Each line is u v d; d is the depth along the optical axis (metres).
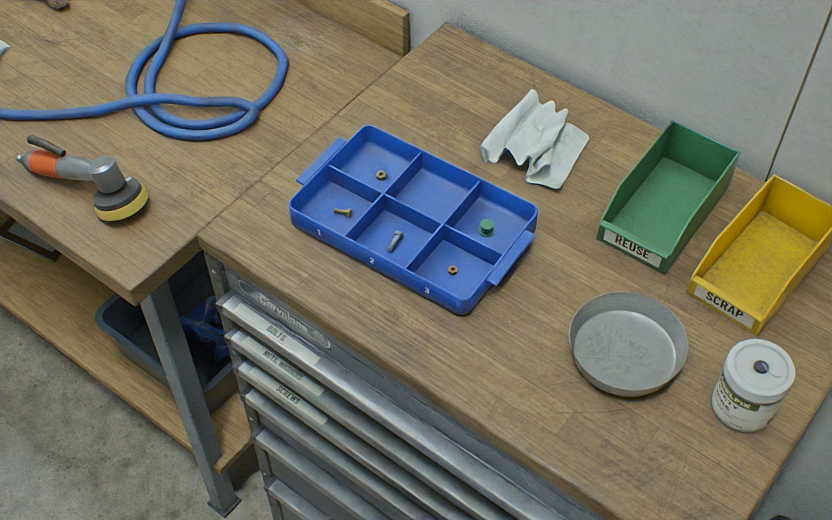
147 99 1.747
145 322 2.351
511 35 1.685
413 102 1.615
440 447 1.383
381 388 1.420
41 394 2.500
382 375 1.394
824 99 1.392
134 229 1.622
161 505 2.332
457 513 1.509
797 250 1.440
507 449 1.280
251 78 1.826
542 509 1.332
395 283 1.407
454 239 1.431
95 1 1.948
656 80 1.554
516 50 1.700
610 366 1.314
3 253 2.476
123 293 1.576
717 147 1.469
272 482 1.997
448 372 1.324
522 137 1.511
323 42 1.883
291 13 1.930
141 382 2.267
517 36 1.678
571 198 1.499
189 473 2.379
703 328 1.366
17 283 2.424
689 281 1.412
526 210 1.456
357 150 1.542
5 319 2.629
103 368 2.288
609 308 1.361
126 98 1.751
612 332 1.345
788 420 1.286
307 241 1.450
